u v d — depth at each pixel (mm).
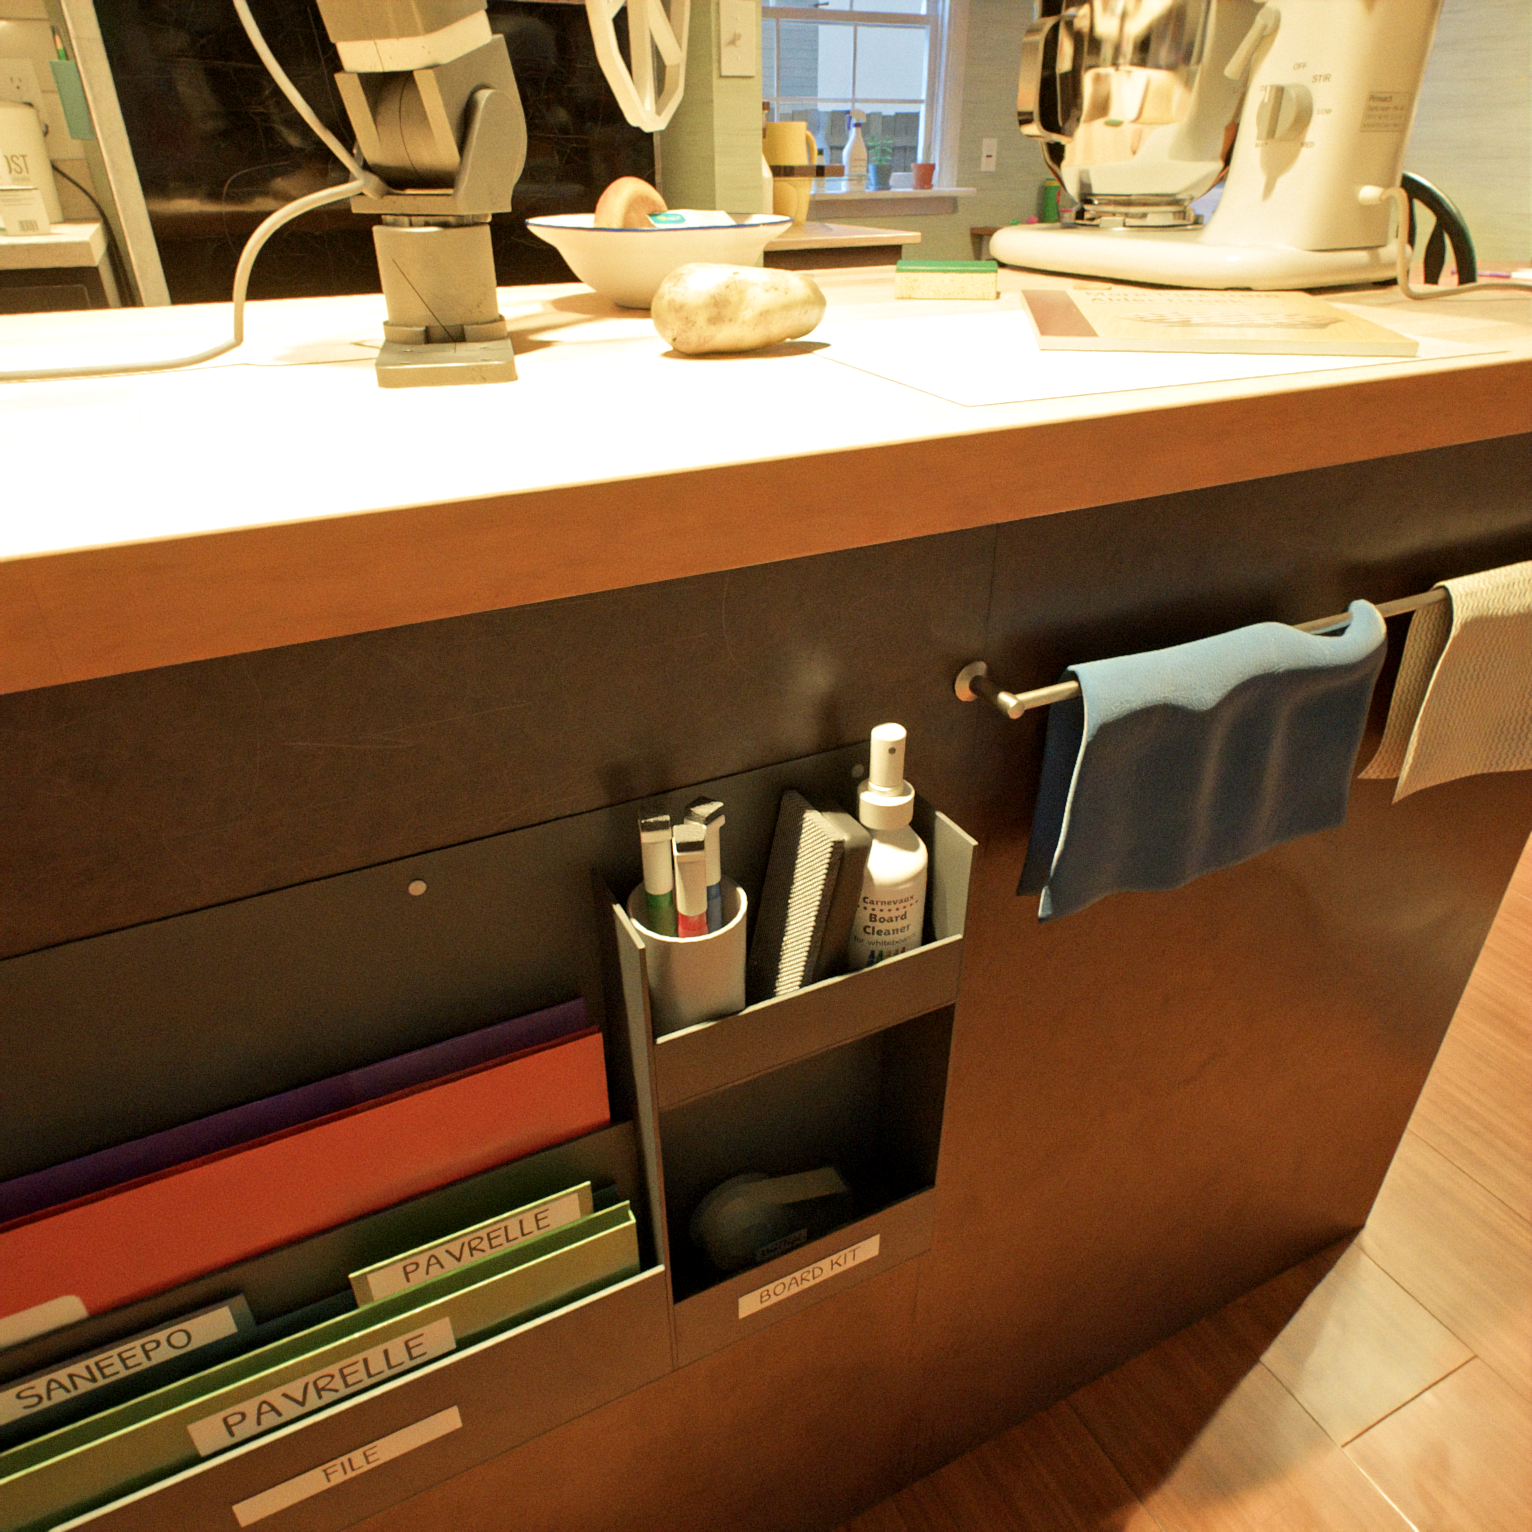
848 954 535
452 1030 493
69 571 331
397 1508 635
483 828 454
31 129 1868
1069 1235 865
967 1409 927
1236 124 911
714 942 463
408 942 461
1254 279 824
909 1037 608
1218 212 880
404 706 415
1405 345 593
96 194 2071
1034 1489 941
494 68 569
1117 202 975
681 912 462
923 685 529
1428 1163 1239
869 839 487
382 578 374
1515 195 3065
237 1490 476
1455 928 931
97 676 348
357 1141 459
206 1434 460
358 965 455
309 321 759
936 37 4063
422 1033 486
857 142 3957
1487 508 674
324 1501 505
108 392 537
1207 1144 904
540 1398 544
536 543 393
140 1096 437
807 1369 775
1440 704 668
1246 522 581
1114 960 715
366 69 551
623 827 485
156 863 399
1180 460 518
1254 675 567
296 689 393
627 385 544
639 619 443
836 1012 512
